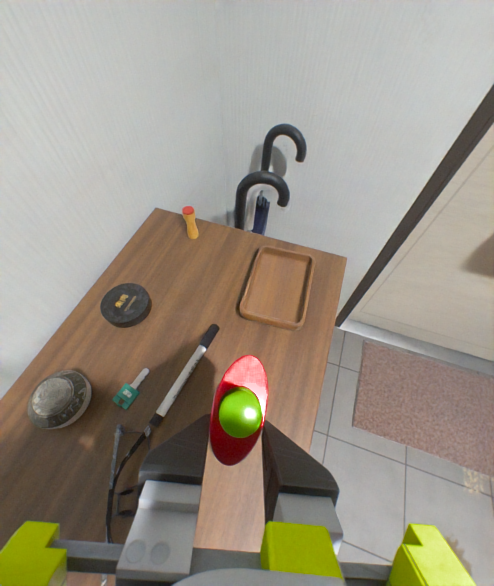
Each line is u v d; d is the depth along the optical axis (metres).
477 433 1.058
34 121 0.273
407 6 0.432
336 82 0.542
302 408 0.315
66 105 0.298
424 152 0.590
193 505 0.101
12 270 0.296
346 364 1.210
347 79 0.532
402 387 1.149
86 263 0.394
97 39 0.310
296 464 0.125
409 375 1.177
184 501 0.101
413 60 0.480
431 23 0.438
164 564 0.085
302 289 0.398
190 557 0.088
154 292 0.398
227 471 0.281
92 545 0.099
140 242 0.451
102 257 0.422
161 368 0.338
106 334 0.361
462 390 1.146
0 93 0.240
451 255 0.841
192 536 0.094
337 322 1.277
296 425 0.305
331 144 0.641
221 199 0.847
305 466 0.125
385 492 0.961
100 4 0.301
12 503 0.264
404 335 1.286
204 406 0.314
